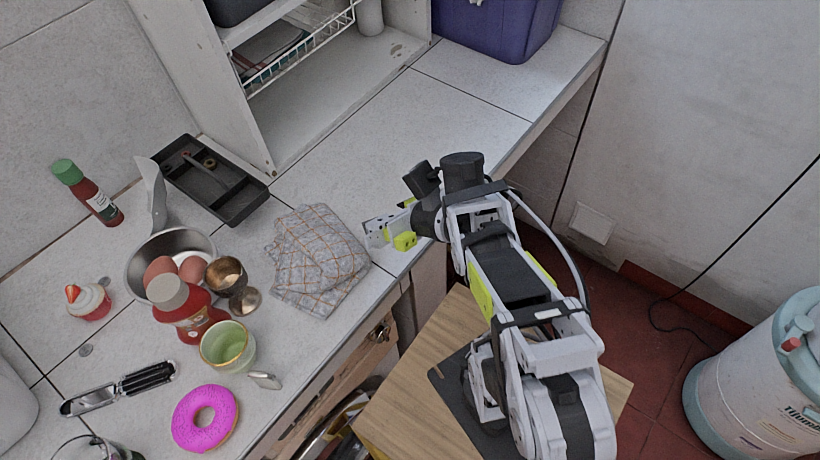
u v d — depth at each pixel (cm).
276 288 90.0
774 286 151.0
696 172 140.2
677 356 174.9
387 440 74.9
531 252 202.4
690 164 139.6
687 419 162.7
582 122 153.5
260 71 90.6
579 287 56.2
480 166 63.5
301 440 97.0
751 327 169.5
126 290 92.6
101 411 79.8
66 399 79.9
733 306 167.9
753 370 128.2
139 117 101.5
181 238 92.7
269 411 78.6
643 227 168.6
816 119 110.9
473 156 64.2
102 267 95.8
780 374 118.6
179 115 108.9
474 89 120.8
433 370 79.8
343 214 100.6
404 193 103.0
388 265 93.1
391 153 109.7
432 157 108.5
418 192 68.0
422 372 80.7
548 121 120.0
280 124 114.1
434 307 120.3
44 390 82.2
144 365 83.9
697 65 119.1
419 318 114.5
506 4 112.3
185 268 86.5
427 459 73.2
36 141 88.0
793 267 141.9
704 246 157.4
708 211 147.0
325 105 117.2
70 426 78.6
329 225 94.4
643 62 127.2
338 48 129.9
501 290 48.1
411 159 108.4
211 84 90.5
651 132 140.3
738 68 113.7
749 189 133.4
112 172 102.8
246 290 90.5
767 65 109.5
